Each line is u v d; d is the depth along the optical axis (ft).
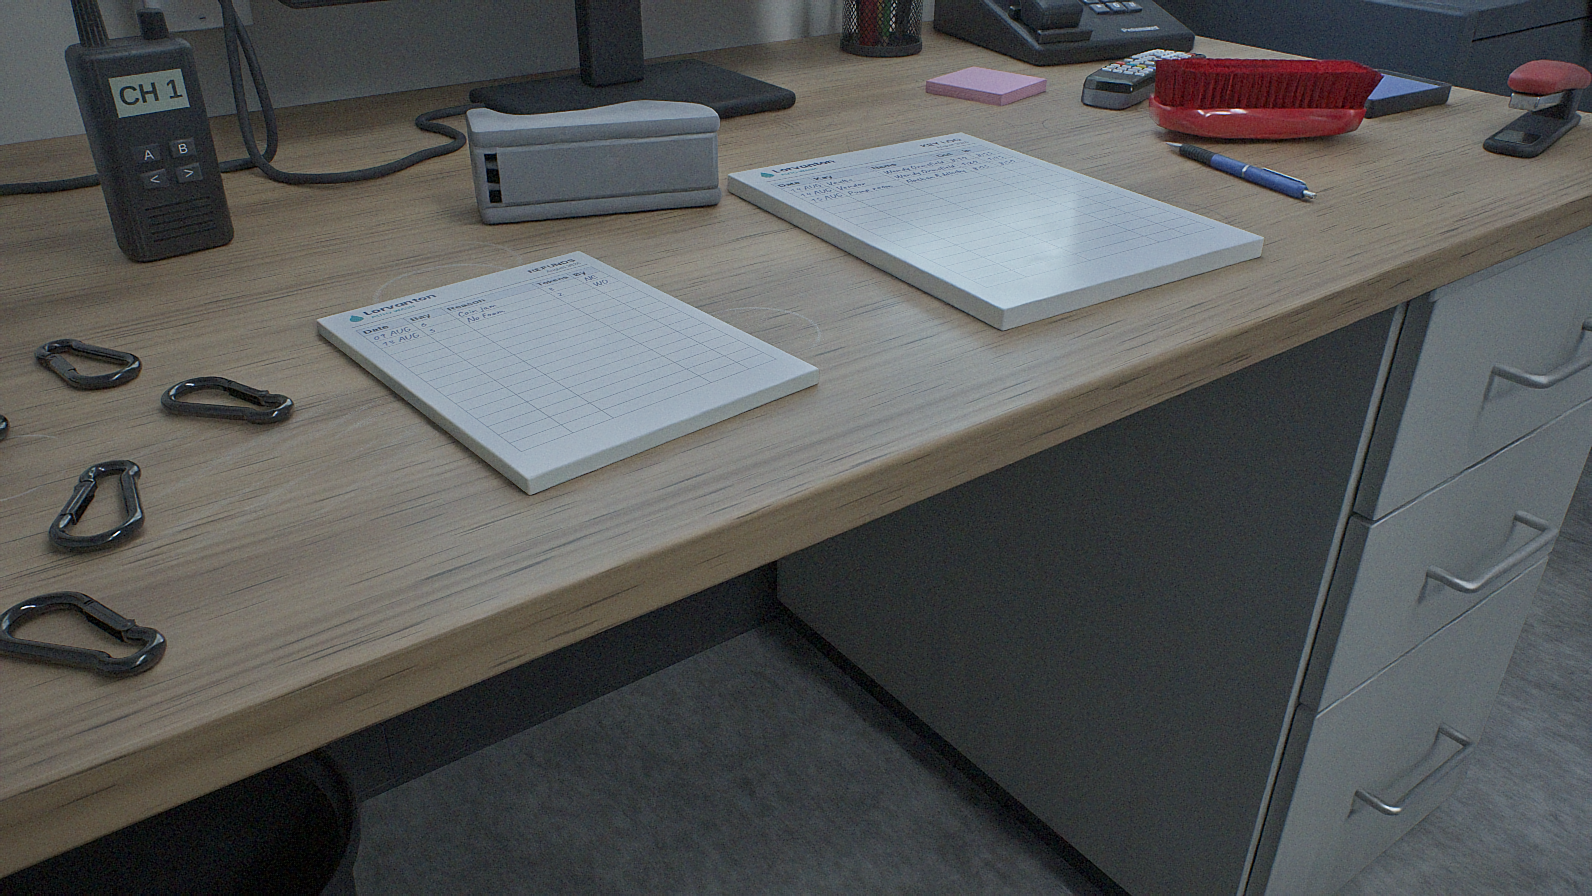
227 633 1.270
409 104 3.247
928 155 2.730
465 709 4.417
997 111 3.250
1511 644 3.856
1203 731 3.354
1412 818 3.982
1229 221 2.472
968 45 4.025
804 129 3.066
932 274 2.089
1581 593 5.481
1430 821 4.276
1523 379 2.779
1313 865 3.545
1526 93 2.893
